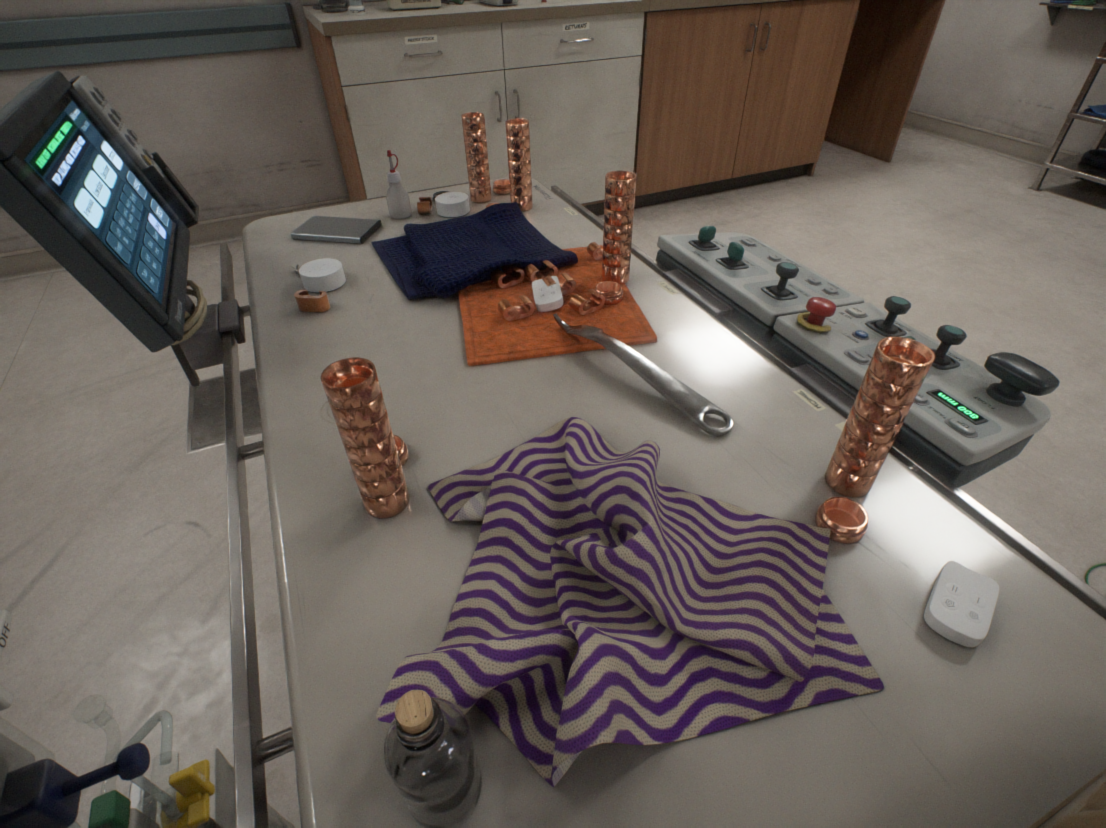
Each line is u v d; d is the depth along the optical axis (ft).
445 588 1.328
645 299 2.321
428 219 2.980
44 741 3.553
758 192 10.432
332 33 6.600
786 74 9.442
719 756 1.054
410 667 1.075
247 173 8.766
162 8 7.339
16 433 5.734
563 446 1.667
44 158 1.658
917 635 1.224
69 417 5.910
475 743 1.076
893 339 1.329
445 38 7.149
